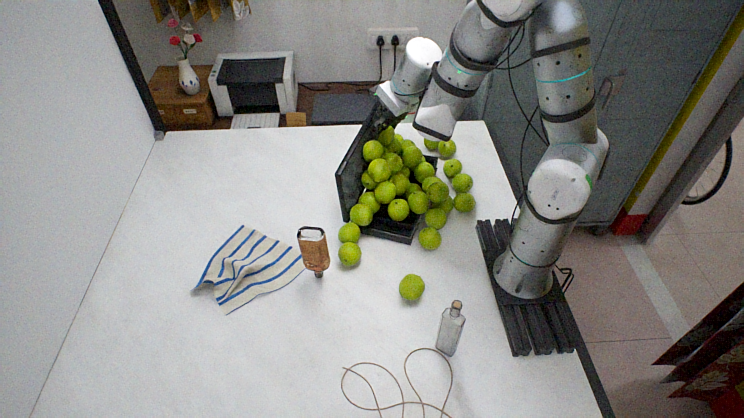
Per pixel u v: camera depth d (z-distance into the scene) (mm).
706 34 1633
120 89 1420
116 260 1268
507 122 1882
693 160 2077
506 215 1401
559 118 858
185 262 1265
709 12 1569
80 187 1190
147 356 1067
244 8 1802
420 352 1079
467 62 866
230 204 1428
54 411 975
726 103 1892
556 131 895
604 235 2518
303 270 1247
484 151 1626
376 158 1316
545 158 902
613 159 2075
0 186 917
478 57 858
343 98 2087
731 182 2839
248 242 1315
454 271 1249
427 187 1378
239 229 1352
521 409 986
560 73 809
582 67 803
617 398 1878
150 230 1349
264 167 1556
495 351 1082
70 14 1175
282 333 1113
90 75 1257
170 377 1032
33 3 1035
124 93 1445
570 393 1011
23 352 959
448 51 899
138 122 1533
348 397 1003
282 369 1047
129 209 1410
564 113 852
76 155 1178
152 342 1093
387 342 1097
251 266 1206
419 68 1063
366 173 1347
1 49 933
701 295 2240
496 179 1519
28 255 988
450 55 895
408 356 1068
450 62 902
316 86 2207
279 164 1568
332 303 1174
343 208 1281
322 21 2015
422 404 985
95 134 1271
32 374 982
